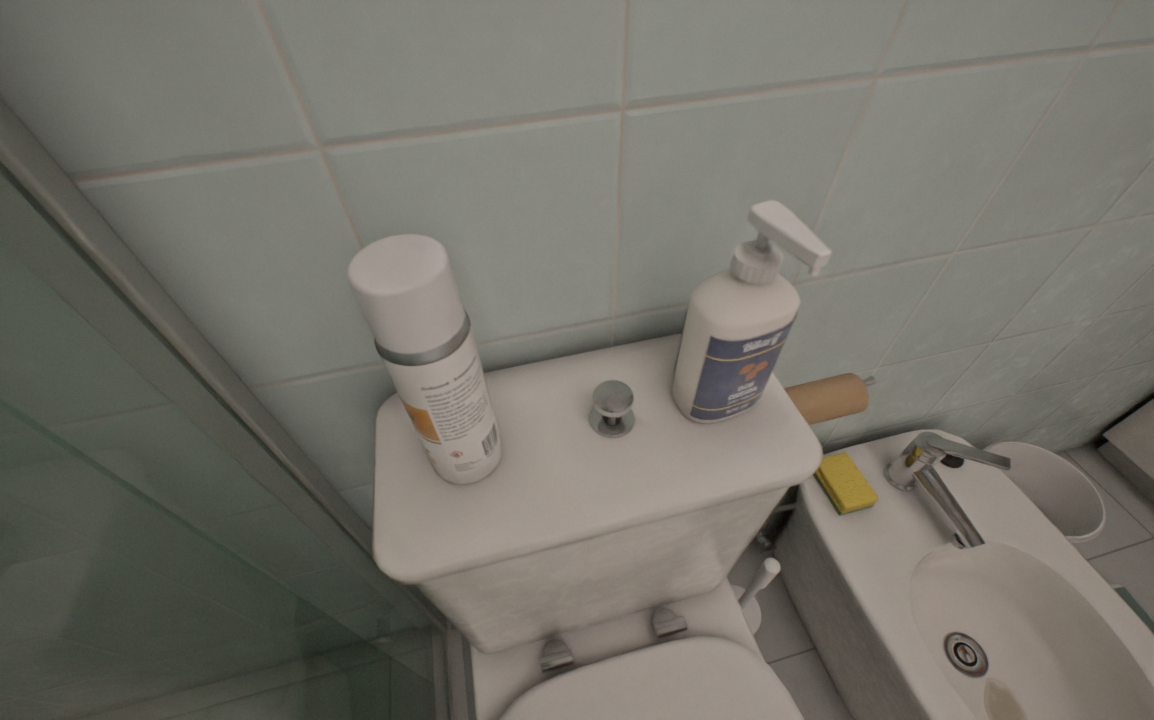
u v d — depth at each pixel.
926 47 0.357
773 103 0.360
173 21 0.246
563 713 0.552
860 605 0.693
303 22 0.259
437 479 0.403
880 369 0.699
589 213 0.390
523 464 0.411
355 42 0.271
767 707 0.553
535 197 0.368
